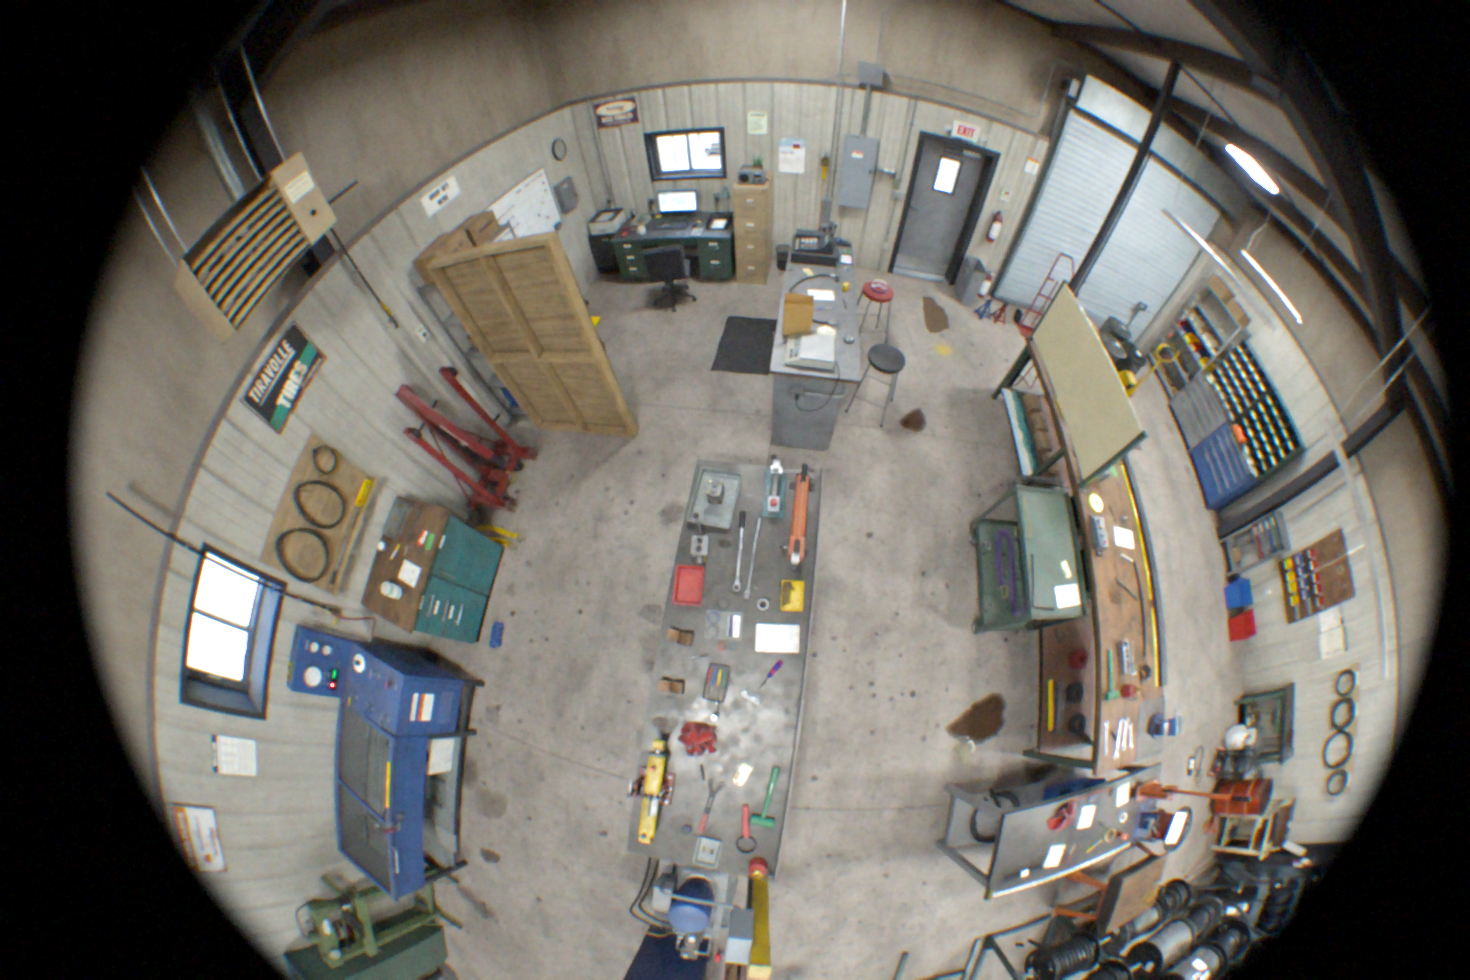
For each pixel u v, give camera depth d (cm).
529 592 274.2
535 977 91.5
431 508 211.4
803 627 186.5
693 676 174.5
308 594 128.2
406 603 178.3
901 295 449.8
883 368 293.9
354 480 172.2
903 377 379.1
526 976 89.5
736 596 194.4
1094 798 118.7
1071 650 224.4
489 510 308.3
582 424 339.5
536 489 318.9
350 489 168.9
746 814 138.8
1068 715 199.7
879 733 227.1
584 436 345.5
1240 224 174.3
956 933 129.5
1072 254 357.9
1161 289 333.9
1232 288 231.1
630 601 274.3
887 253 448.5
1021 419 329.1
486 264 176.5
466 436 244.7
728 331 409.1
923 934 134.5
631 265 432.1
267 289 55.0
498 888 142.7
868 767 215.2
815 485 224.6
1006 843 117.6
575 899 151.4
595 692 240.1
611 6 179.5
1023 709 224.9
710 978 118.7
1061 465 304.4
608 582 280.9
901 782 207.7
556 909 142.8
